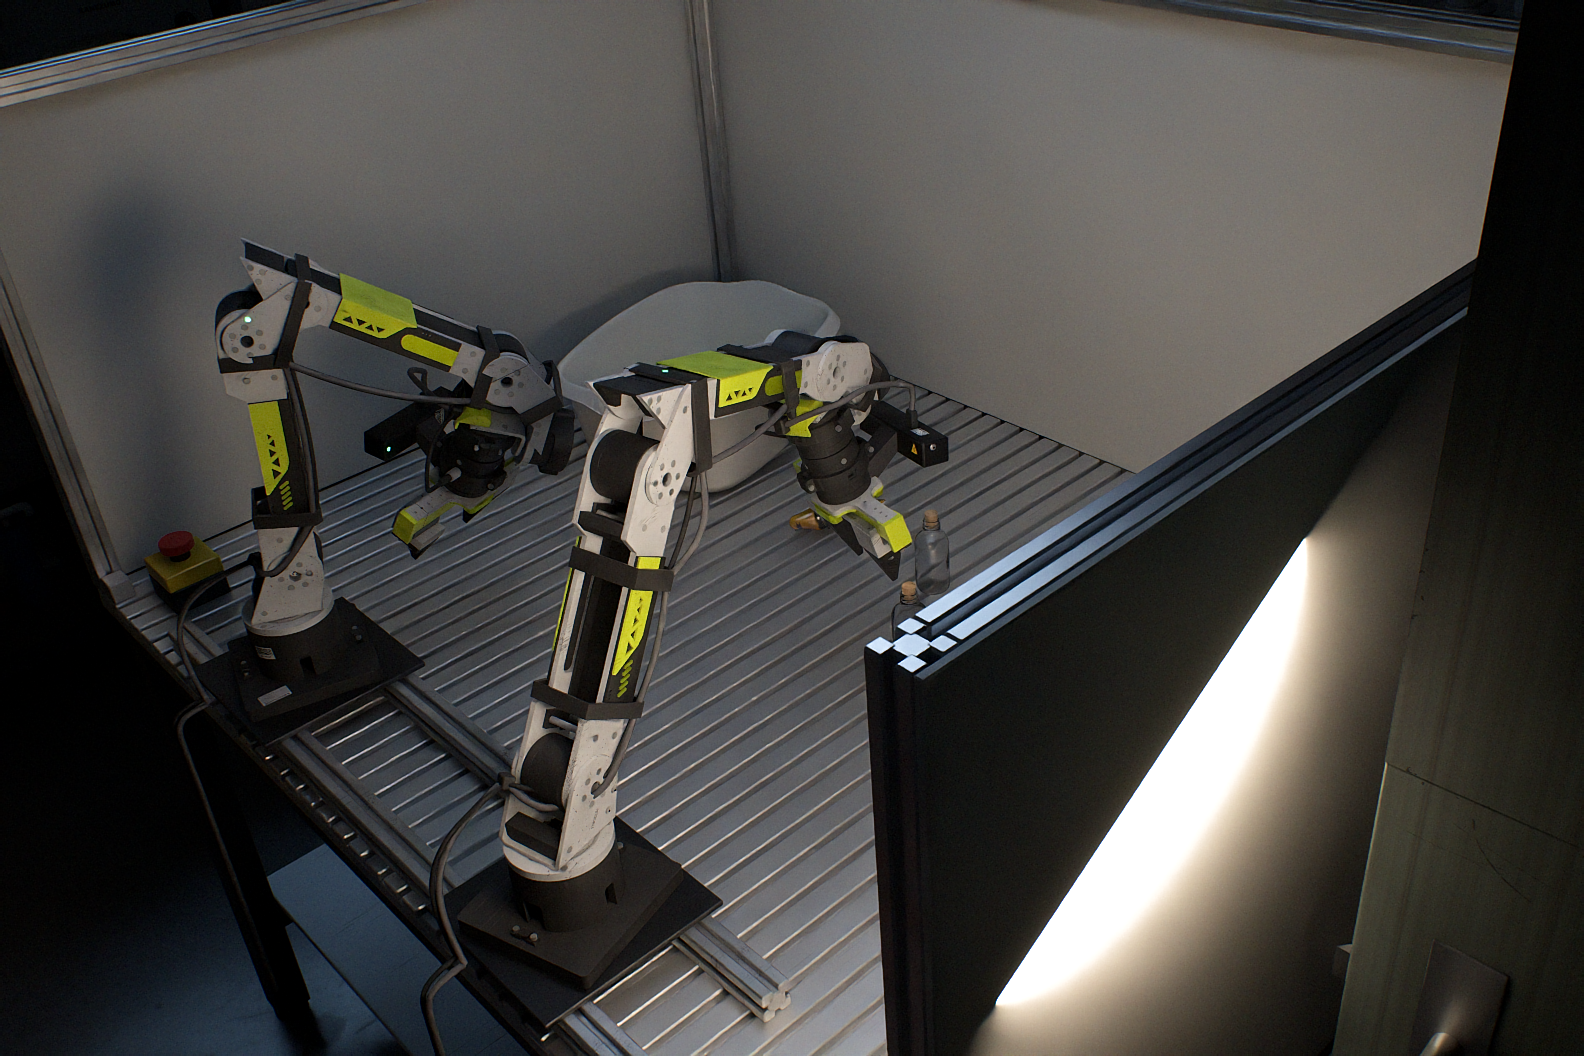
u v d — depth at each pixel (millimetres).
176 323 1816
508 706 1606
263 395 1438
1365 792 1032
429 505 1564
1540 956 754
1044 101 1780
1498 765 722
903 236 2059
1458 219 1461
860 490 1462
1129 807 785
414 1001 1975
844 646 1664
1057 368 1945
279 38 1748
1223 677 807
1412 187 1482
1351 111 1497
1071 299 1878
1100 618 692
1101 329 1861
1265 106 1566
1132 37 1652
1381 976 836
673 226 2289
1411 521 911
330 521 1960
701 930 1287
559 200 2130
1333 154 1531
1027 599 655
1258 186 1611
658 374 1219
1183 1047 968
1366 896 818
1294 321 1648
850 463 1444
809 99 2086
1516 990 774
